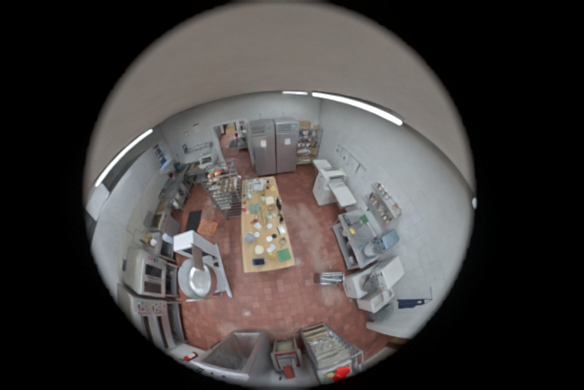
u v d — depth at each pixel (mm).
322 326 1295
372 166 1975
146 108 88
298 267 2358
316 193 3479
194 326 1011
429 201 743
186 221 3093
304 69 139
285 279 2175
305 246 2705
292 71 165
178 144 3192
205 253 2024
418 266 732
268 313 1616
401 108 173
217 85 231
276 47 53
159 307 665
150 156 1414
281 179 4347
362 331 898
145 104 67
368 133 1836
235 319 1437
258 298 1859
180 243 1551
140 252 991
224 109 2882
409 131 891
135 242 1251
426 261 597
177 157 3556
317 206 3514
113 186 579
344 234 2602
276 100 3019
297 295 1906
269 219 2249
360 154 2265
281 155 3812
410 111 132
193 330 906
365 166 2189
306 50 56
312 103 3213
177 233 2598
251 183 2930
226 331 1158
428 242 668
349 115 2204
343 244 2507
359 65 57
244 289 1984
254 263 1631
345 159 2881
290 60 93
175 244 1518
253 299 1834
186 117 2608
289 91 1936
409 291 683
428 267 508
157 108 150
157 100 92
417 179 958
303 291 1961
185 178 4224
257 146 3396
